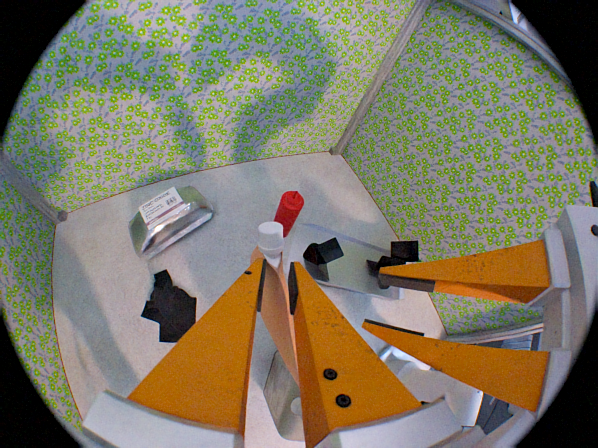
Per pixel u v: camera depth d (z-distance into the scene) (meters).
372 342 0.482
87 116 0.235
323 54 0.401
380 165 0.677
